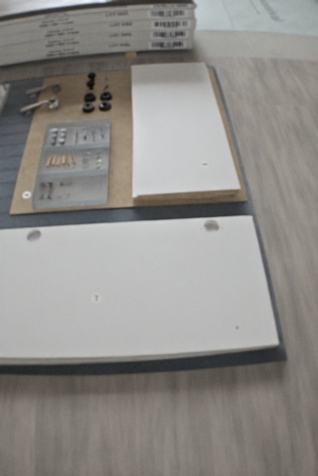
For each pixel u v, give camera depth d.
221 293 0.695
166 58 1.214
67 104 1.062
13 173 0.915
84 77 1.142
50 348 0.637
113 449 0.574
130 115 1.025
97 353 0.633
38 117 1.033
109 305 0.684
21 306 0.681
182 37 1.162
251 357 0.658
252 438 0.581
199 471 0.552
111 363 0.655
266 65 1.197
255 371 0.647
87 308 0.680
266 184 0.891
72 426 0.594
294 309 0.712
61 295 0.695
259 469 0.550
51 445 0.574
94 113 1.034
